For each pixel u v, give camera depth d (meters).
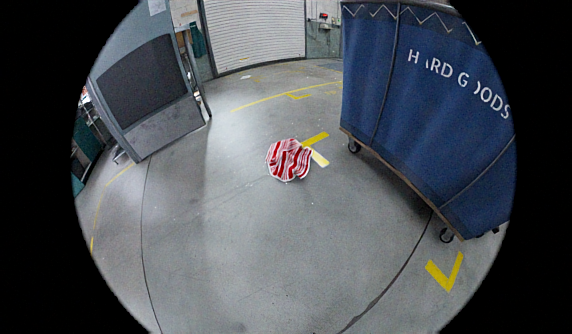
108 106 0.378
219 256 0.410
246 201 0.574
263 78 1.950
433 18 0.112
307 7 2.315
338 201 0.559
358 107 0.527
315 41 3.194
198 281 0.330
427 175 0.355
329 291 0.329
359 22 0.289
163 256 0.365
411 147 0.387
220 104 1.338
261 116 1.063
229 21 1.799
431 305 0.188
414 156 0.384
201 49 1.896
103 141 1.265
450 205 0.287
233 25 1.914
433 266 0.295
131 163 0.786
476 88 0.118
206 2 1.245
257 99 1.323
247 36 2.243
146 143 0.743
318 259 0.409
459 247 0.298
